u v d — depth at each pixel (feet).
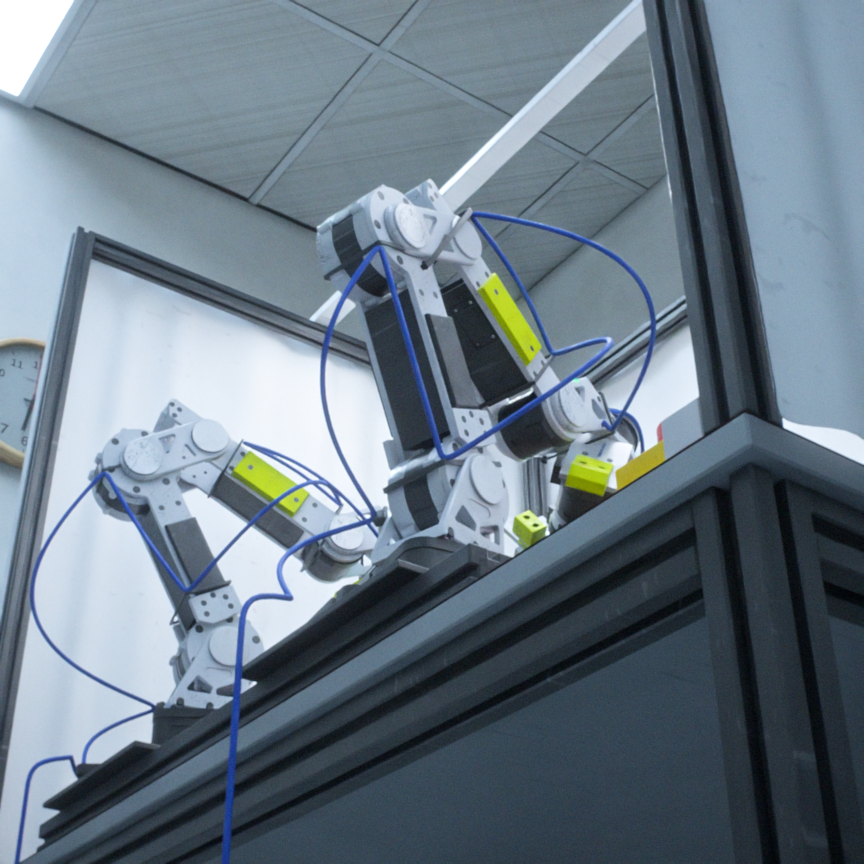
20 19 9.765
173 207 10.993
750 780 1.946
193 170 11.198
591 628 2.368
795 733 1.916
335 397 7.370
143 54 10.136
